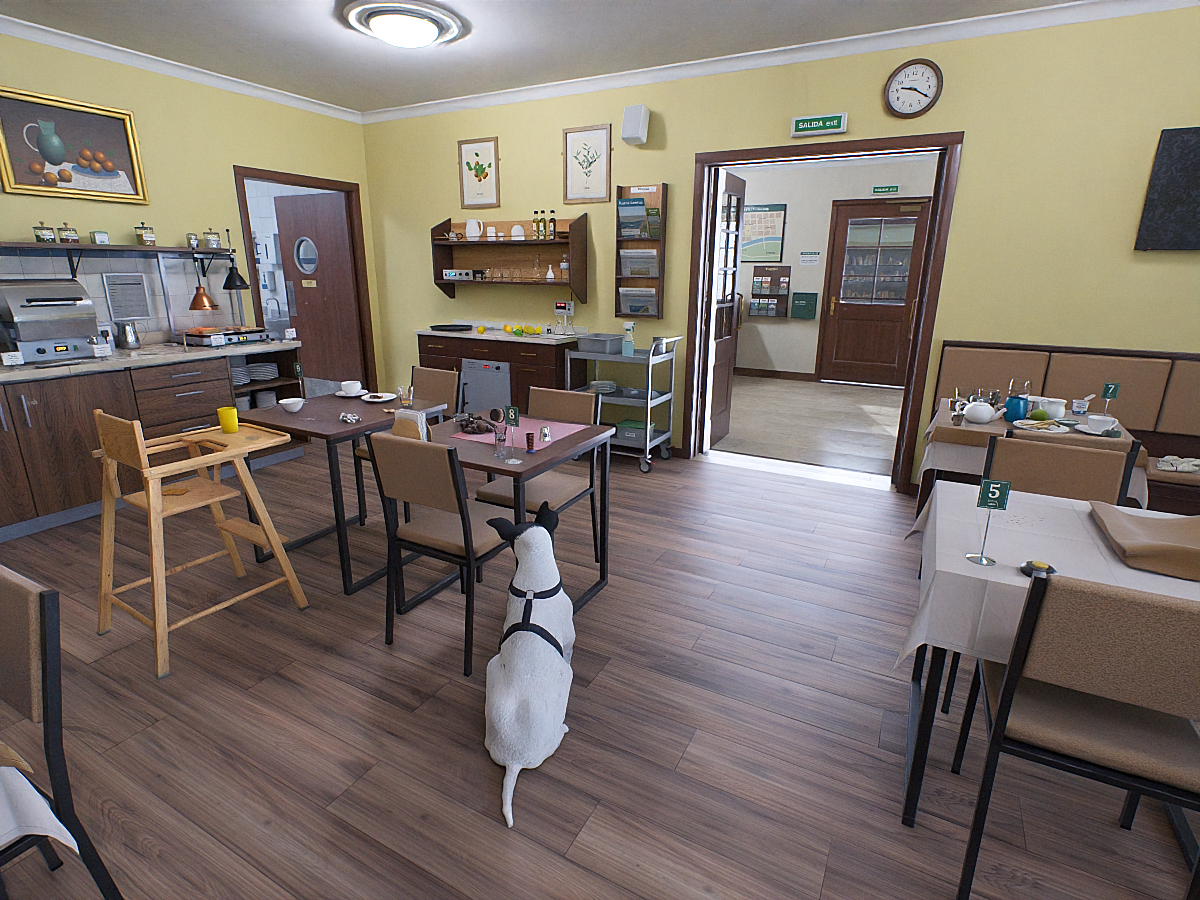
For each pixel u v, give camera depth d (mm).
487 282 4917
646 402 4193
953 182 3491
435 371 3450
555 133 4594
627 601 2688
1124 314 3282
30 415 3175
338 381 6076
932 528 1753
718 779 1755
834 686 2151
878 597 2739
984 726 1968
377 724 1954
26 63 3474
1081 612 1156
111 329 4003
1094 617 1149
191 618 2234
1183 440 3263
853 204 7457
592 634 2444
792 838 1575
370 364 5889
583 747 1868
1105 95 3113
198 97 4270
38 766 1779
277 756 1823
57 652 1095
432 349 5049
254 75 4332
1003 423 2739
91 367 3352
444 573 2919
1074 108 3181
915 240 7248
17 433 3139
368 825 1601
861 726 1963
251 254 4733
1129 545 1425
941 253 3600
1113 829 1608
